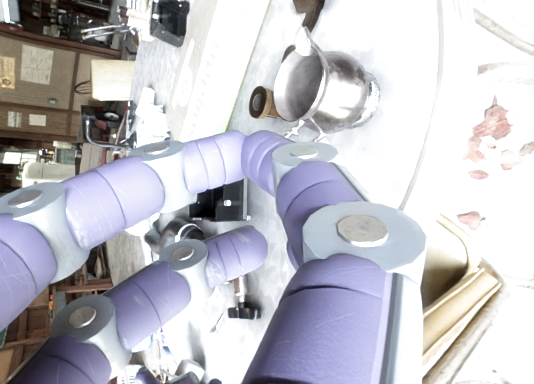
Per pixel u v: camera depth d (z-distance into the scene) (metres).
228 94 0.553
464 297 0.405
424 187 0.293
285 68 0.328
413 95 0.295
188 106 0.683
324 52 0.305
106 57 5.793
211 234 0.627
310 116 0.303
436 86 0.276
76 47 5.509
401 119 0.304
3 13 6.918
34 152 8.260
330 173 0.080
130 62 1.954
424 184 0.292
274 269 0.454
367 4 0.343
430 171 0.289
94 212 0.089
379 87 0.327
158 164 0.103
